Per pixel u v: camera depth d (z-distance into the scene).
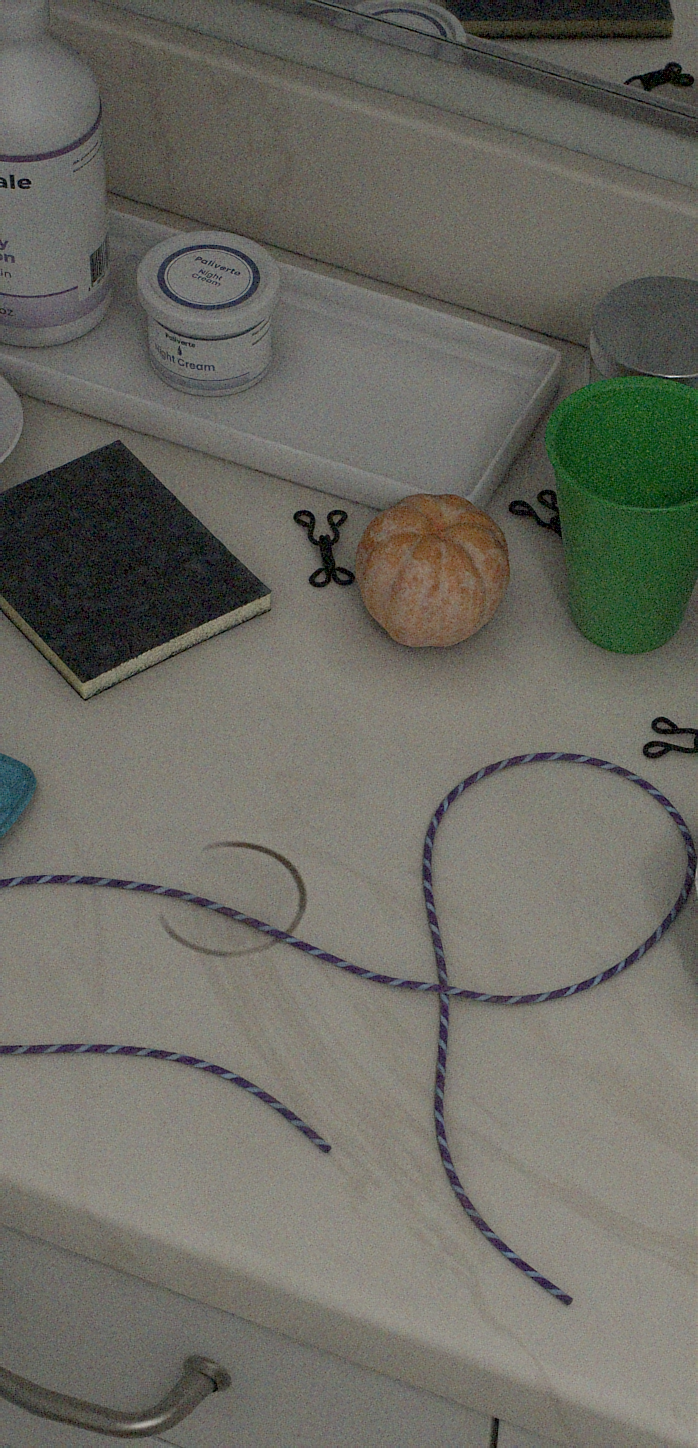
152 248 1.522
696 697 1.440
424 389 1.550
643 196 1.503
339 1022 1.310
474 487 1.484
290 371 1.550
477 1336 1.221
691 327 1.443
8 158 1.458
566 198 1.520
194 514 1.489
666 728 1.427
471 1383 1.231
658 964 1.342
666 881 1.371
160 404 1.502
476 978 1.330
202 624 1.429
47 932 1.328
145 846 1.361
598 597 1.422
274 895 1.349
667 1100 1.298
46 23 1.440
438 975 1.329
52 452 1.508
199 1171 1.259
